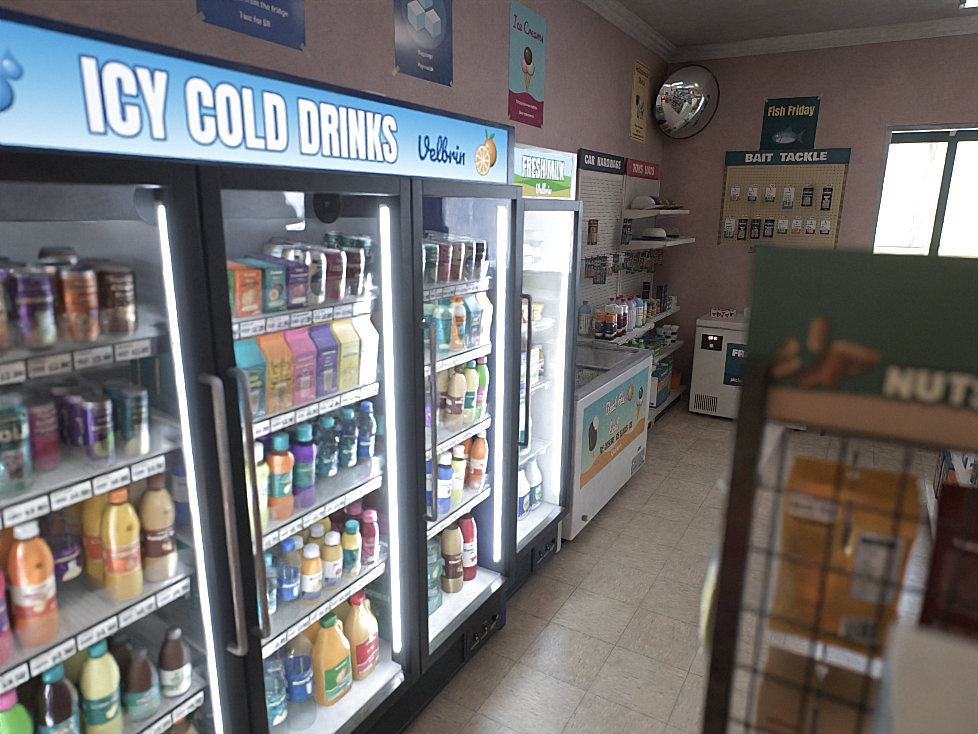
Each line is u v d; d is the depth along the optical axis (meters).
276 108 1.350
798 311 0.553
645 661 2.533
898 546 0.645
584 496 3.378
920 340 0.512
